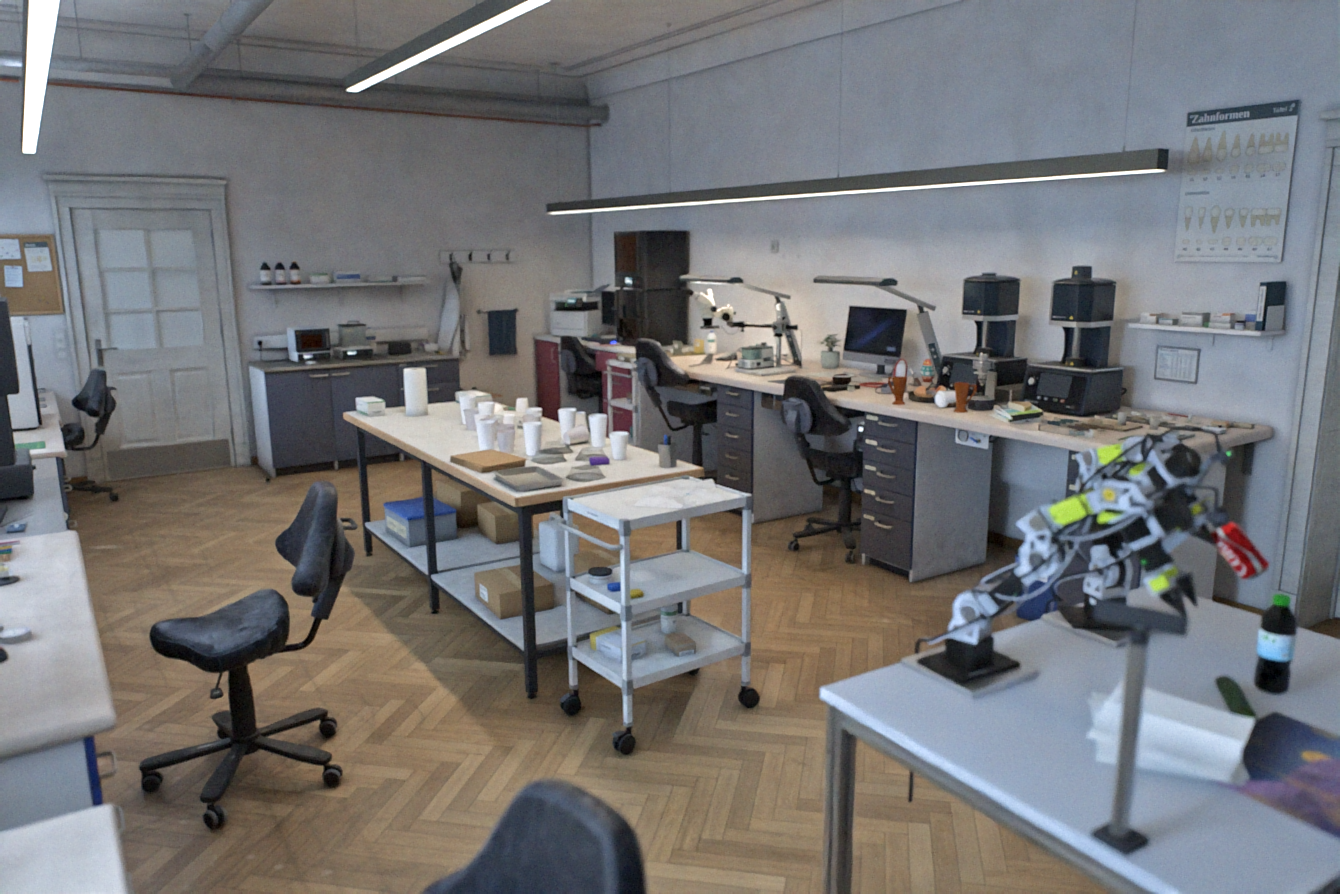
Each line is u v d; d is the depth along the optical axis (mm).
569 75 9054
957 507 5370
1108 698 1894
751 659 4310
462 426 5187
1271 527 4587
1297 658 2156
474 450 4571
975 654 2047
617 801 3214
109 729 2086
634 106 8752
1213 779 1660
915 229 6187
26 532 3505
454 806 3192
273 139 7951
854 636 4555
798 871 2848
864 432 5401
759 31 7098
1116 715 1805
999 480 5679
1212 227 4638
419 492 7298
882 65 6256
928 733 1837
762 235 7463
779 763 3443
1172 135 4758
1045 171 4544
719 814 3137
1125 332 5083
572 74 9003
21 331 5385
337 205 8309
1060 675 2079
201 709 3879
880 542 5398
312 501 3343
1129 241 5006
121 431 7706
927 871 2844
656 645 3795
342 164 8277
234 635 3173
